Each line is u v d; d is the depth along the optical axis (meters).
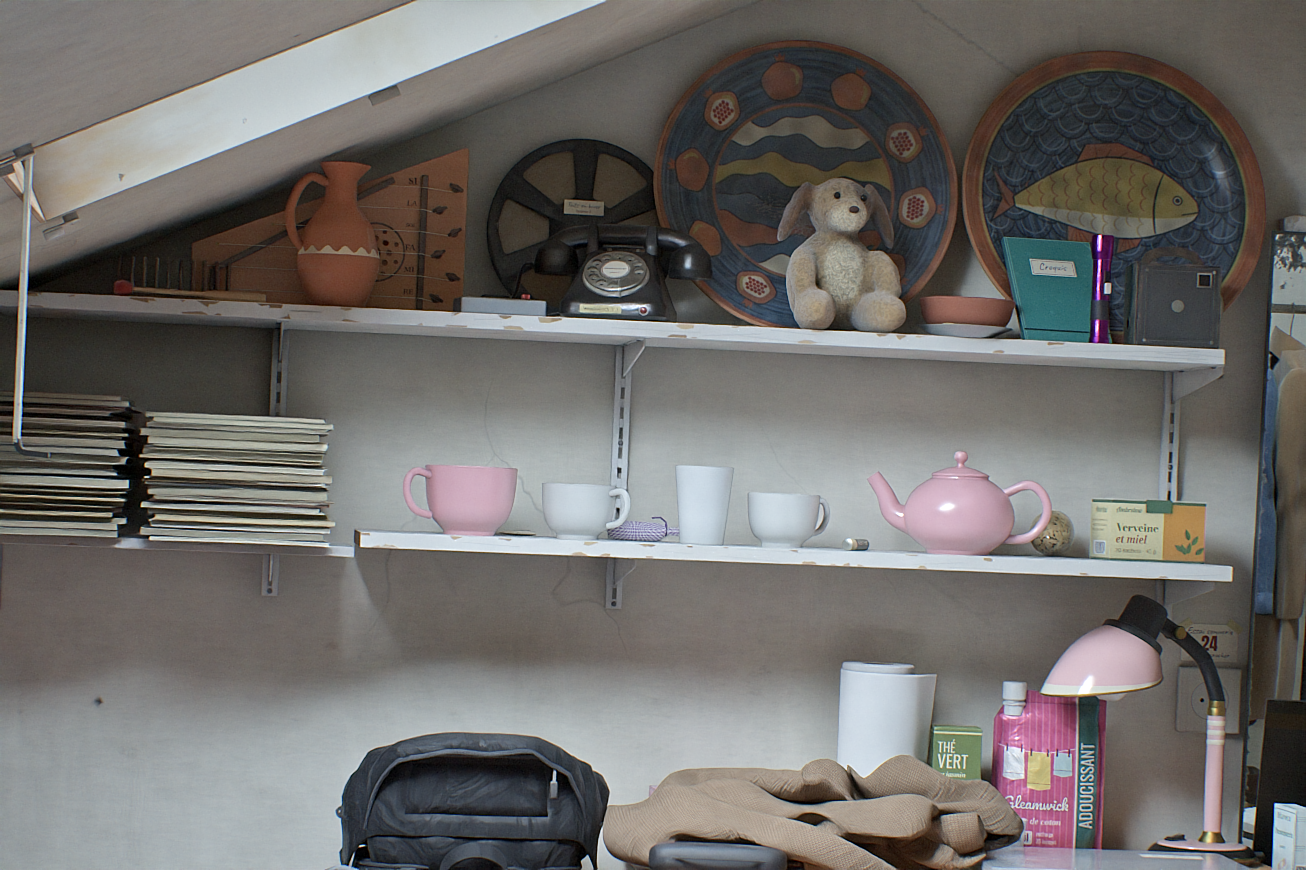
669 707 4.035
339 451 3.988
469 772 3.724
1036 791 4.002
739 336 3.795
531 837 3.732
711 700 4.042
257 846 3.968
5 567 3.935
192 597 3.963
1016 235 4.048
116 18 2.134
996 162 4.054
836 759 4.061
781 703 4.053
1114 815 4.105
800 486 4.060
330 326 3.856
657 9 3.611
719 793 3.723
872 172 4.047
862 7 4.078
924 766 3.820
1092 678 3.904
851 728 3.961
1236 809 4.125
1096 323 3.867
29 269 3.669
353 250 3.741
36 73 2.232
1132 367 4.047
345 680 3.985
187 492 3.676
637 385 4.036
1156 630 3.966
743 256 3.998
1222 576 3.864
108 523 3.672
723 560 3.789
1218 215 4.087
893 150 4.052
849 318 3.866
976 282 4.092
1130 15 4.122
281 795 3.973
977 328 3.807
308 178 3.764
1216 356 3.867
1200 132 4.101
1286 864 3.742
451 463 4.005
